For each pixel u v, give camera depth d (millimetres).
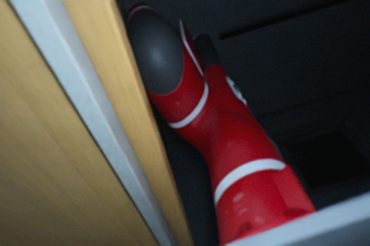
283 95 3415
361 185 2462
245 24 2626
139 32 335
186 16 2475
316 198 2481
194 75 390
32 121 238
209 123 383
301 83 3314
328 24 2772
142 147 287
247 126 314
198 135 409
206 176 3049
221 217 258
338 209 146
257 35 2734
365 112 3165
